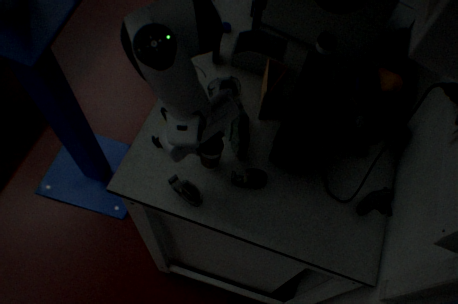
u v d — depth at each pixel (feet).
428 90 2.110
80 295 4.888
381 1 2.988
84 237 5.156
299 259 2.801
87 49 6.210
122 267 5.168
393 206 3.162
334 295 3.614
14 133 5.371
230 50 3.314
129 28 1.687
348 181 3.187
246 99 3.173
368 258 2.977
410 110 3.596
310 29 3.413
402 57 3.785
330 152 3.240
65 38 6.159
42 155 5.378
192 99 1.856
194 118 1.981
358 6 2.855
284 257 2.904
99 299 4.940
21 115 5.493
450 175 1.969
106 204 5.364
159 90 1.705
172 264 4.942
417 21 0.962
